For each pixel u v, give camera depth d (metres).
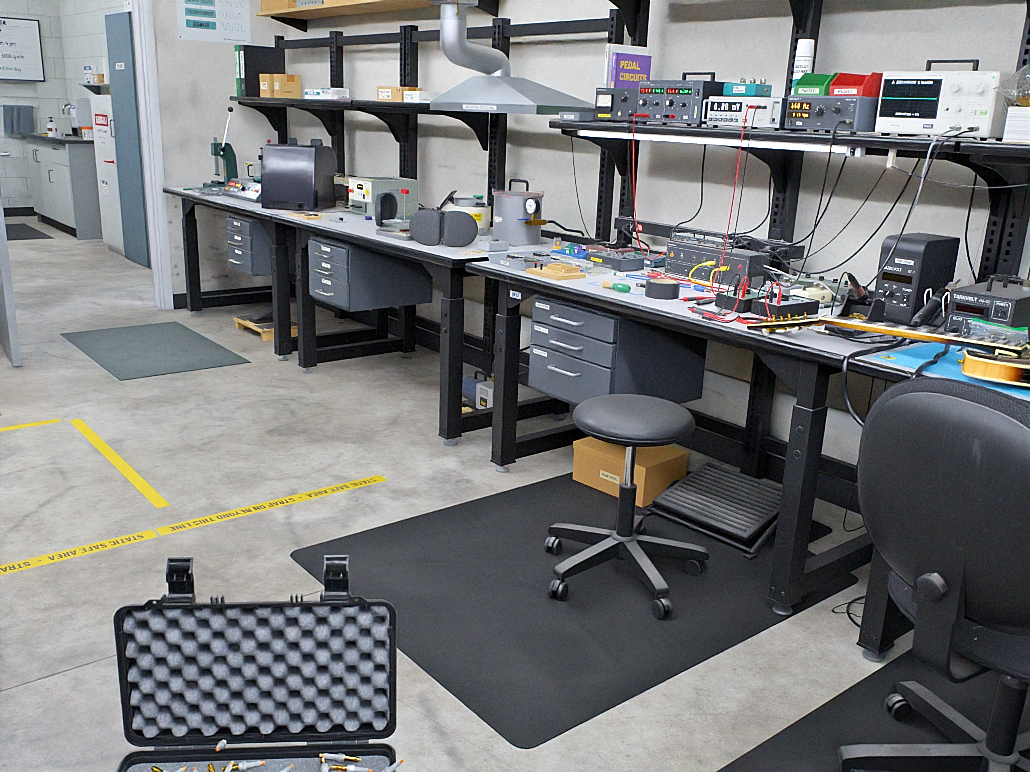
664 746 2.018
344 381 4.577
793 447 2.439
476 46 3.657
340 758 1.730
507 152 4.457
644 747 2.012
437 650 2.335
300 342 4.640
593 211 4.064
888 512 1.619
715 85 2.949
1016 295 2.304
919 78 2.435
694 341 3.136
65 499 3.122
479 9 4.455
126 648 1.675
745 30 3.323
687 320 2.569
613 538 2.708
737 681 2.262
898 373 2.107
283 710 1.754
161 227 5.788
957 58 2.768
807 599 2.659
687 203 3.650
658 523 3.116
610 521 3.116
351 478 3.394
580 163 4.081
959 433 1.460
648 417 2.517
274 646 1.702
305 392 4.379
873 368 2.153
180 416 3.980
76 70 9.695
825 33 3.085
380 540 2.913
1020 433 1.387
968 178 2.797
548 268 3.186
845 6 3.016
